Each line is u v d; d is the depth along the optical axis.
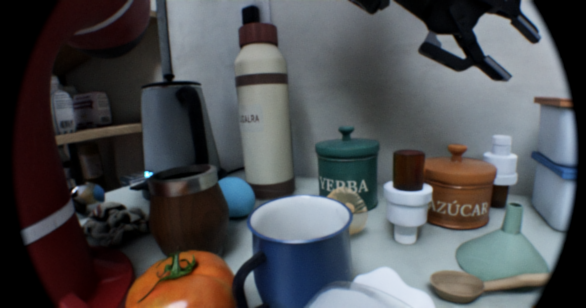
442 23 0.257
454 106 0.397
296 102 0.541
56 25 0.142
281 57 0.401
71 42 0.245
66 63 0.965
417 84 0.419
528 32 0.228
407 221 0.253
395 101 0.443
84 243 0.203
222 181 0.359
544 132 0.279
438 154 0.425
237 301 0.138
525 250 0.188
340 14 0.456
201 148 0.411
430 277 0.195
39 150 0.154
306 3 0.483
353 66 0.466
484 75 0.365
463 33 0.247
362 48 0.451
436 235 0.280
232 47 0.595
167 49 0.696
